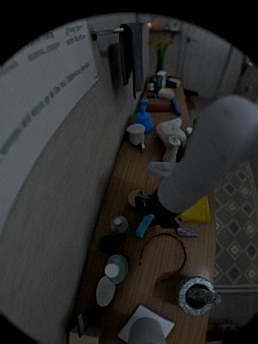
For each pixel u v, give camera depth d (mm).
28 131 157
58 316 264
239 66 1512
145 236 449
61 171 255
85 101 286
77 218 345
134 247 435
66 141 253
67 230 302
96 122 364
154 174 277
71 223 317
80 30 179
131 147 635
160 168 277
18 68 110
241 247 1080
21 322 151
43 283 220
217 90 2062
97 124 373
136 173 565
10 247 152
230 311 836
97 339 263
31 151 170
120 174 569
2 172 131
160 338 215
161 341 203
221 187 1388
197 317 314
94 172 412
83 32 189
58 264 272
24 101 137
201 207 467
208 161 143
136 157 604
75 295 359
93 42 239
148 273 394
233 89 1889
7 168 137
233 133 101
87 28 194
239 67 1526
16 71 110
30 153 169
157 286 373
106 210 501
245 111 90
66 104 220
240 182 1396
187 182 191
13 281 151
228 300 886
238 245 1093
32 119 158
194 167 169
